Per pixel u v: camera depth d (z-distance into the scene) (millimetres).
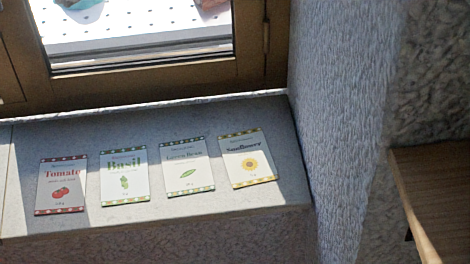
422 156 682
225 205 1140
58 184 1176
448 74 622
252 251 1292
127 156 1210
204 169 1186
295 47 1162
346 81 807
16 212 1144
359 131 772
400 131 678
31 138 1246
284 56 1239
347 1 760
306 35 1040
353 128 801
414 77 619
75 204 1148
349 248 900
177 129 1249
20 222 1132
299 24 1096
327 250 1076
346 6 766
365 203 783
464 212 639
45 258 1224
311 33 997
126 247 1227
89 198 1158
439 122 676
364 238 834
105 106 1283
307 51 1049
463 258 609
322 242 1114
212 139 1231
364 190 780
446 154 683
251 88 1294
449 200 648
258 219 1210
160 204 1146
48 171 1194
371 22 668
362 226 816
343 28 790
